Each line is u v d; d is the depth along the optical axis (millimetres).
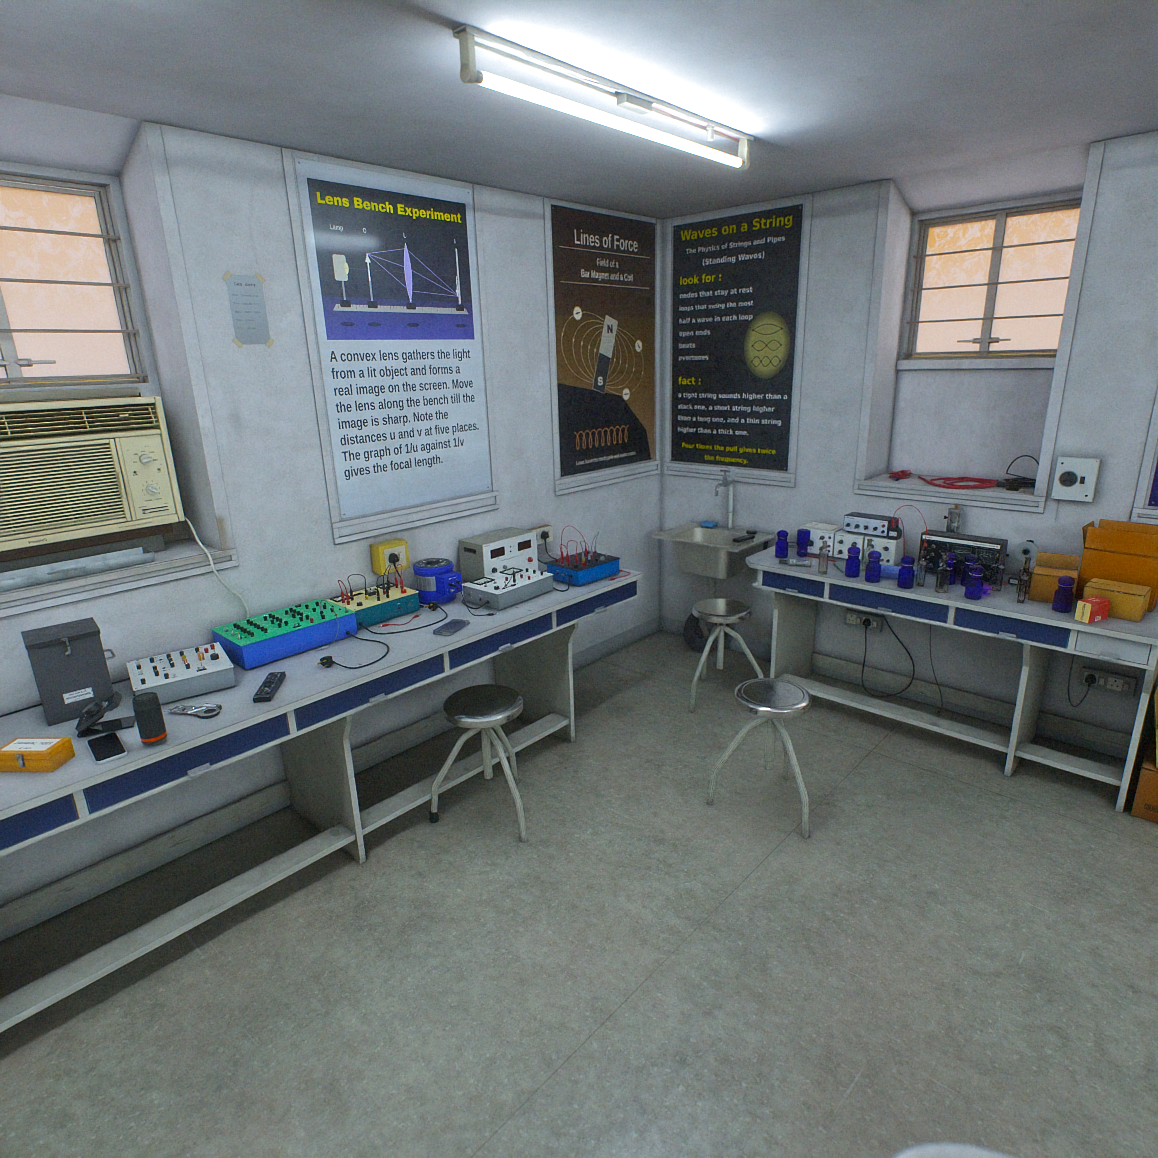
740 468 4004
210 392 2425
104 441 2287
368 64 1791
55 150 2175
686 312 3995
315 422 2714
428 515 3167
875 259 3271
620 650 4371
